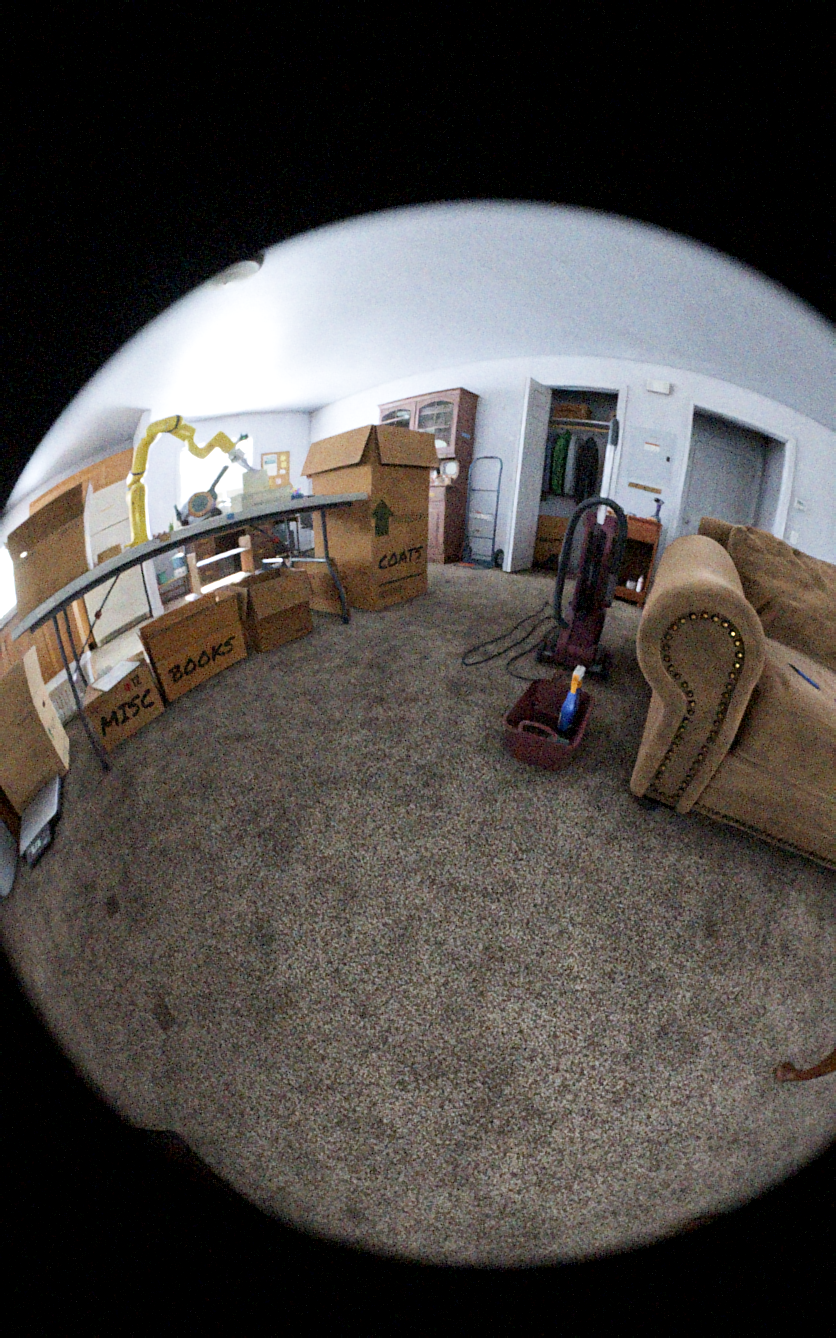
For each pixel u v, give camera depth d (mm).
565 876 712
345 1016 427
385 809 819
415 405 2241
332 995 453
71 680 511
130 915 402
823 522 1426
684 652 582
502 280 570
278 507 1006
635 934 600
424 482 1741
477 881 692
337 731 1036
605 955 564
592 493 2870
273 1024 369
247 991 405
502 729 1109
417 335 1325
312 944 526
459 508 2934
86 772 665
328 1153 175
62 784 567
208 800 743
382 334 1217
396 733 1056
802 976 428
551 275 468
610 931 606
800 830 604
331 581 1682
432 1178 172
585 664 1432
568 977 529
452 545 3124
